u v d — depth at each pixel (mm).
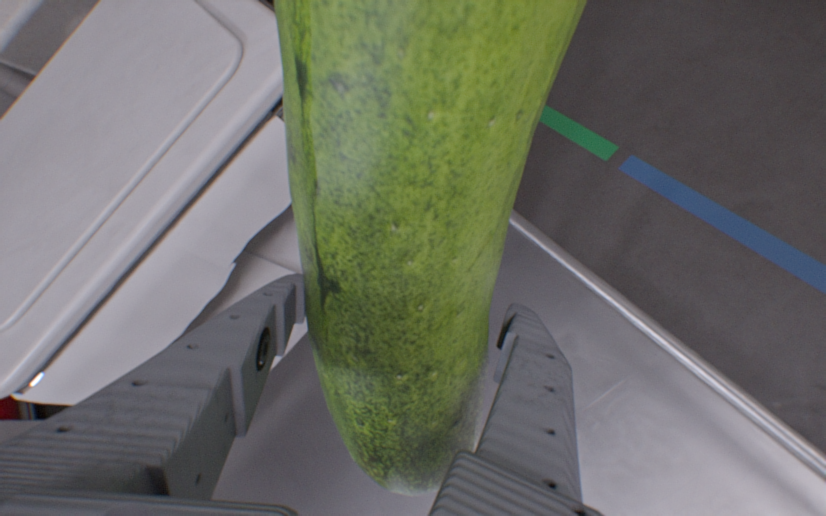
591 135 1186
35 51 641
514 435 62
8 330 390
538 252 273
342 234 65
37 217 421
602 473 222
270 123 375
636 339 234
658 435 217
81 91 472
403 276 66
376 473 96
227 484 316
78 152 428
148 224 358
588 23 1304
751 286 925
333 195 61
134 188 376
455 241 65
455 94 50
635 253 1044
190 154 357
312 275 76
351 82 51
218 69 367
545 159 1222
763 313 902
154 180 367
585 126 1203
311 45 51
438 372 79
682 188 1045
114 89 439
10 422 1519
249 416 76
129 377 62
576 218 1131
